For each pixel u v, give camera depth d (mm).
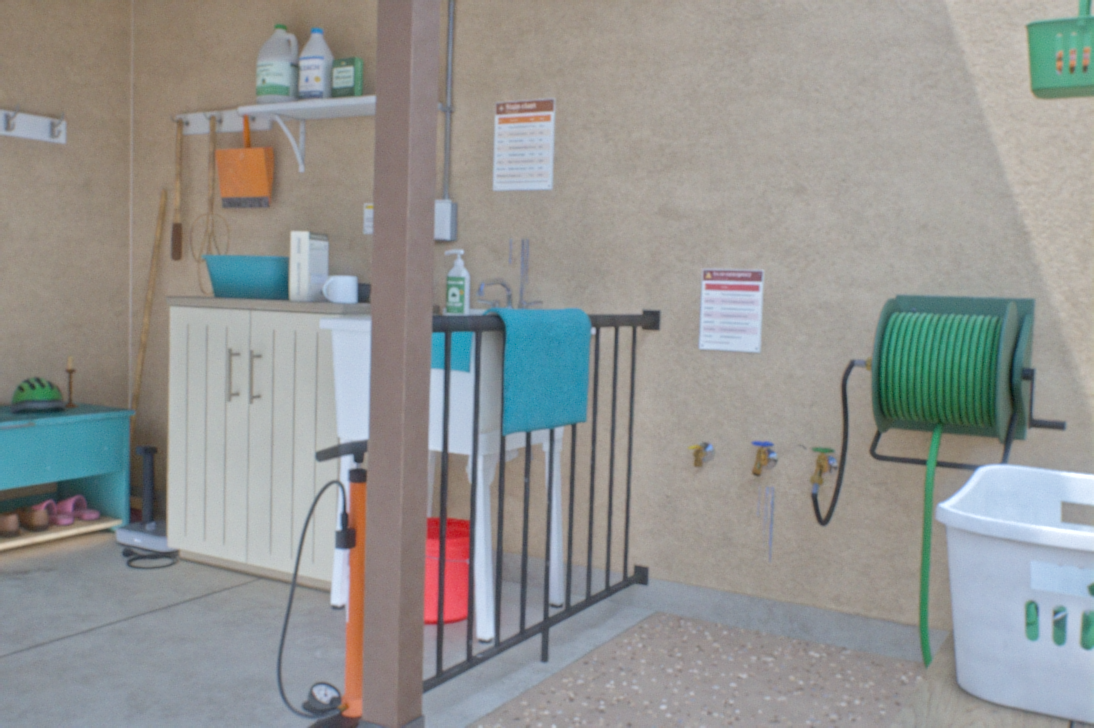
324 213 3819
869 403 2882
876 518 2886
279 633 2899
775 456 3016
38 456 3610
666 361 3176
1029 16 2647
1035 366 2673
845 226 2895
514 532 3471
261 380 3333
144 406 4342
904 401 2537
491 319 2394
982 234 2722
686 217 3125
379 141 2089
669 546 3196
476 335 2377
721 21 3047
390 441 2106
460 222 3526
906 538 2848
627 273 3228
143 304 4320
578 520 3349
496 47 3428
